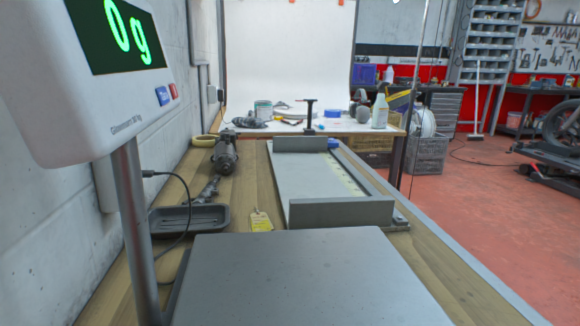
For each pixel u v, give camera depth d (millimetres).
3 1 126
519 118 4982
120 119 178
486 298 416
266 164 922
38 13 130
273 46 2367
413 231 577
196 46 1296
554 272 1780
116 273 442
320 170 851
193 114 1199
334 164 903
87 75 153
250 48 2348
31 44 132
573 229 2264
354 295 340
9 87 137
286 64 2424
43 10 132
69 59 141
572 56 5211
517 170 3465
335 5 2333
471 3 4451
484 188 2975
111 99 173
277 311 315
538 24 4956
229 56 2346
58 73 138
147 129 643
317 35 2386
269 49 2370
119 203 257
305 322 303
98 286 417
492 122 5450
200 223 574
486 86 5207
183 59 1023
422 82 5025
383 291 347
